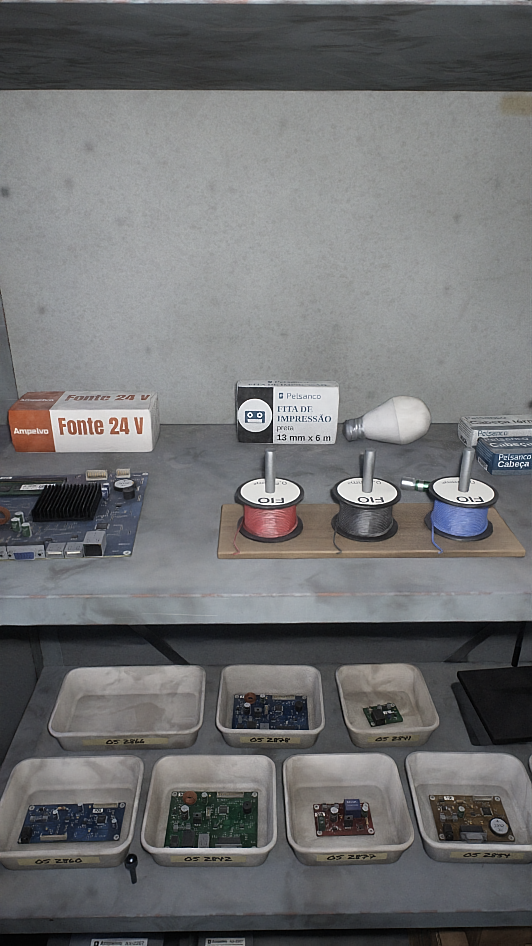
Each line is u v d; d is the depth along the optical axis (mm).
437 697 968
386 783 817
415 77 602
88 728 910
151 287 798
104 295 801
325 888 709
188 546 573
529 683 949
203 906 691
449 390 861
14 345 826
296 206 761
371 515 561
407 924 695
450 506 565
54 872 724
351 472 716
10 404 849
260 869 728
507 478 702
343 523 579
